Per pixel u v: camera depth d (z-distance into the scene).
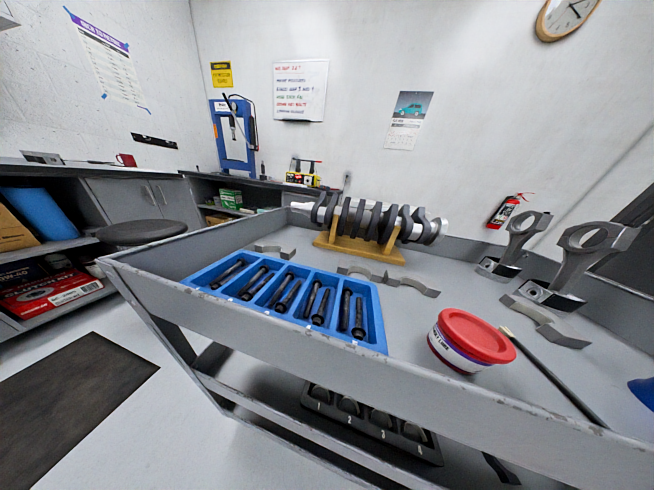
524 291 0.342
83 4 0.936
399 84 1.294
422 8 1.074
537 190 1.356
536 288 0.322
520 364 0.203
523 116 1.179
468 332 0.185
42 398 0.594
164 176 1.054
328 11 1.207
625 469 0.089
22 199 0.669
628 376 0.203
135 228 0.707
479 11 1.013
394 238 0.415
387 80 1.303
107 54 1.073
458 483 0.283
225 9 1.369
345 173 1.712
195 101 1.690
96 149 1.141
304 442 0.497
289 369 0.162
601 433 0.083
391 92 1.331
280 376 0.408
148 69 1.288
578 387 0.183
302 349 0.132
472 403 0.101
